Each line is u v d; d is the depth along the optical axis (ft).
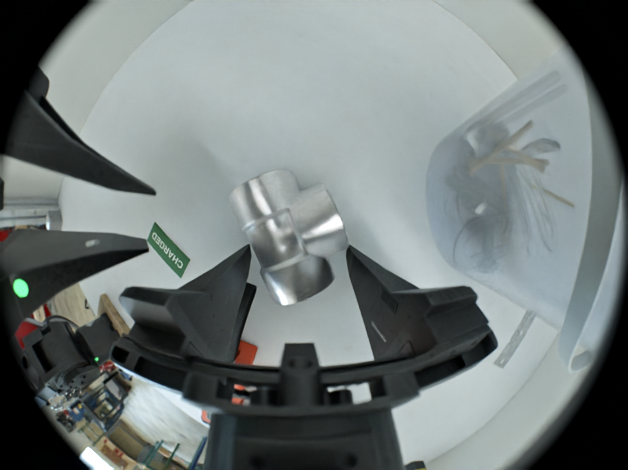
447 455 0.602
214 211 0.481
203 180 0.474
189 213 0.482
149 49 0.411
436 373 0.164
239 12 0.402
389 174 0.466
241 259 0.343
